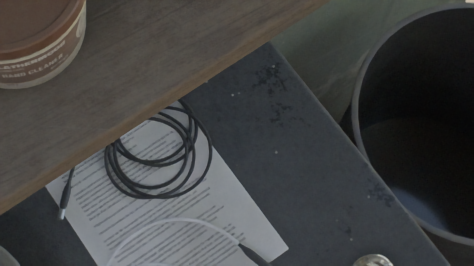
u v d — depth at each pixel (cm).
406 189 172.4
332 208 100.9
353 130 132.3
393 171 173.7
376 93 160.4
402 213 100.9
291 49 142.4
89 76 66.5
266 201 100.9
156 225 99.6
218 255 98.6
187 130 103.1
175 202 100.6
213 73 68.4
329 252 99.0
